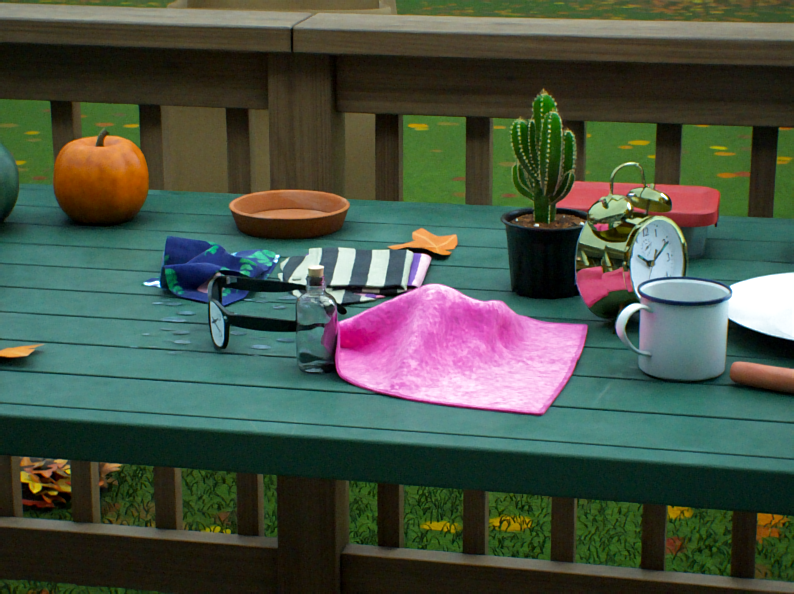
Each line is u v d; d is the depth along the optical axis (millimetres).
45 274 2168
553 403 1742
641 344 1819
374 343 1872
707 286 1842
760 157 2594
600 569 2790
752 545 2750
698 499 1603
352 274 2107
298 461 1671
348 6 3802
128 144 2386
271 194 2433
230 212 2450
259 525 2913
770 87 2527
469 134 2669
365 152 3552
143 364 1854
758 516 3387
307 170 2665
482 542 2837
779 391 1768
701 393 1768
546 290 2061
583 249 1941
